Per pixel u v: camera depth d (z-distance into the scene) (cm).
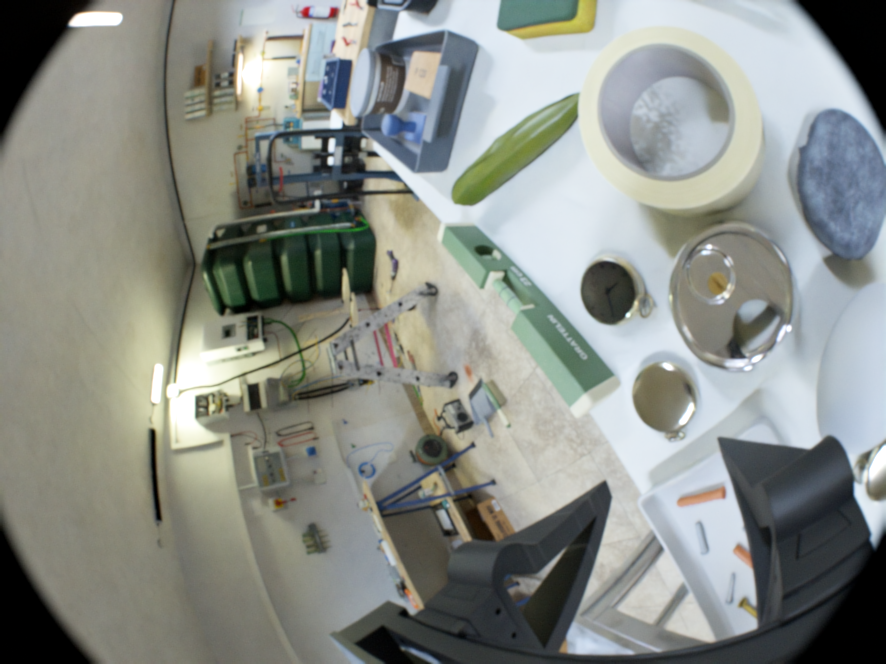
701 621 44.5
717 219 10.9
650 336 16.6
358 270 316.1
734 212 9.8
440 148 30.8
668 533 14.2
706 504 12.4
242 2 111.2
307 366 270.0
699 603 9.5
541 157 21.2
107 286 120.0
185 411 199.2
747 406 10.6
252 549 147.8
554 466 126.8
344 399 258.1
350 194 145.2
